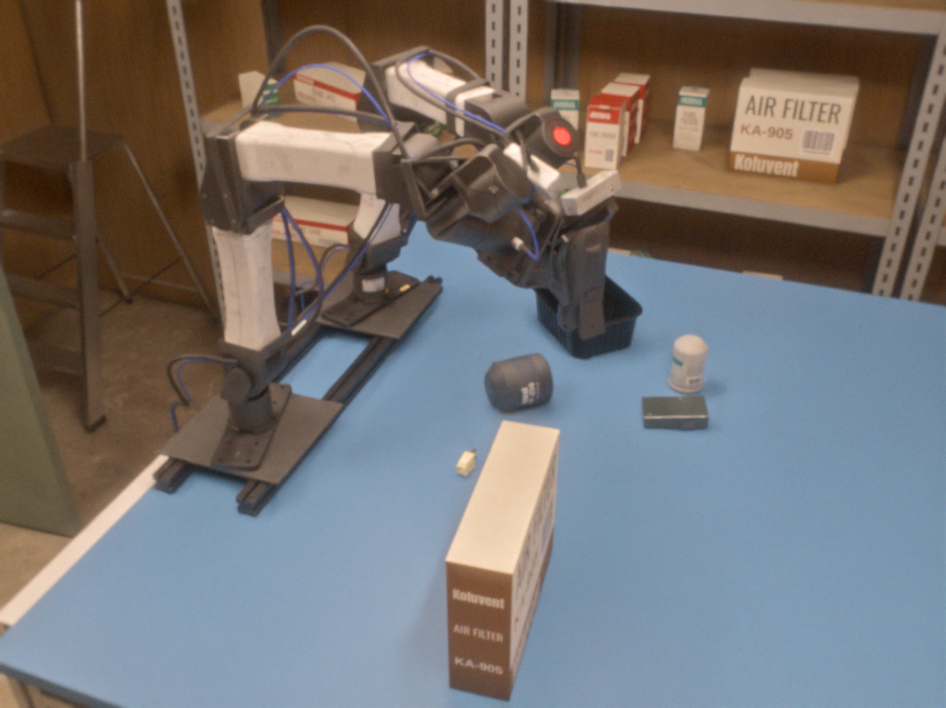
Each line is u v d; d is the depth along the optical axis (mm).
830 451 1404
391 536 1256
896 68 2256
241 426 1358
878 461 1385
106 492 2688
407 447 1413
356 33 2729
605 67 2513
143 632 1121
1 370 2243
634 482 1346
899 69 2255
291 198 2929
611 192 1208
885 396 1522
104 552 1231
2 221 2835
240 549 1236
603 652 1096
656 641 1109
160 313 3525
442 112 1315
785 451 1404
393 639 1112
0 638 1114
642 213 2689
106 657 1091
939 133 2289
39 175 3338
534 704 1037
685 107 2281
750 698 1043
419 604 1157
